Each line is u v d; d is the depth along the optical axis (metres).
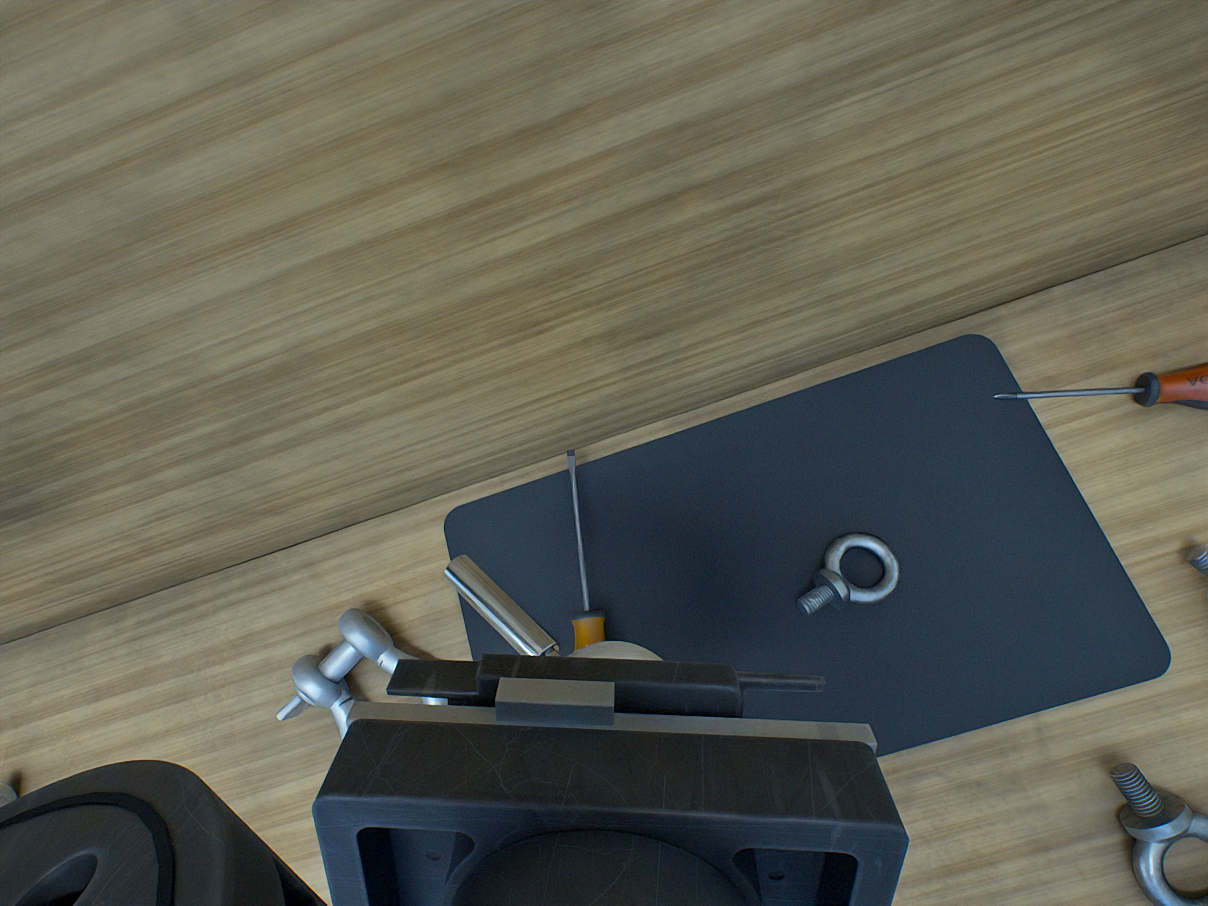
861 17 0.206
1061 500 0.377
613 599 0.408
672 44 0.197
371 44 0.174
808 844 0.119
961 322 0.420
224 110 0.179
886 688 0.366
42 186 0.185
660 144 0.230
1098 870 0.328
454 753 0.130
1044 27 0.229
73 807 0.053
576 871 0.114
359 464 0.383
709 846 0.121
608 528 0.421
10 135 0.171
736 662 0.384
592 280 0.288
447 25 0.175
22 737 0.459
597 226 0.259
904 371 0.414
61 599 0.442
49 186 0.185
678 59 0.202
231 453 0.336
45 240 0.200
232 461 0.343
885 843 0.118
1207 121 0.304
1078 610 0.359
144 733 0.443
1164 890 0.311
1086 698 0.350
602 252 0.273
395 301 0.266
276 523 0.425
